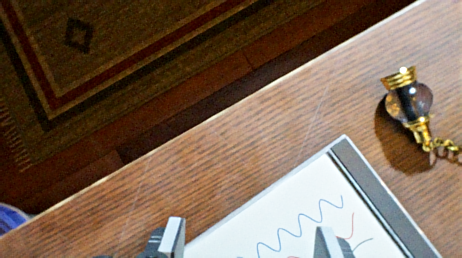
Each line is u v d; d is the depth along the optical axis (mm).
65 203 334
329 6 1225
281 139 320
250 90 1218
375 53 321
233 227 306
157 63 1260
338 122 317
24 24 1335
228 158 323
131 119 1250
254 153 321
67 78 1290
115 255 323
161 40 1269
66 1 1329
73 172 1249
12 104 1300
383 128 312
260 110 325
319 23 1221
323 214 299
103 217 328
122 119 1254
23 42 1327
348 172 303
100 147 1249
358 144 312
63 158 1259
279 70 1216
